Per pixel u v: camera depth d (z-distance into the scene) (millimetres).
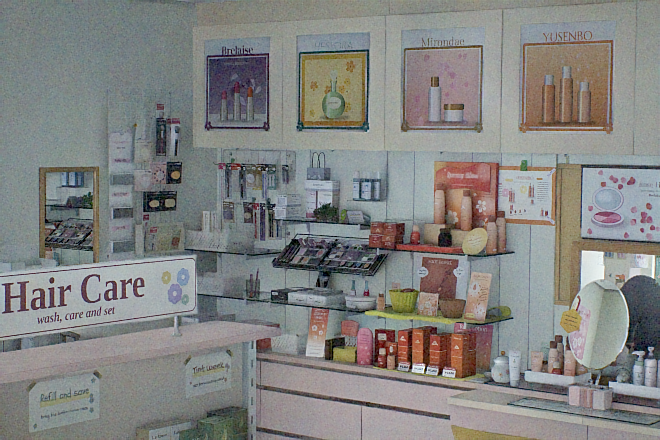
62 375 3087
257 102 6778
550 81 5759
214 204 7213
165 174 6836
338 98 6463
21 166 6181
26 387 3006
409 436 6101
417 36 6168
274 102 6702
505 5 5906
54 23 6294
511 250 6129
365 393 6243
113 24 6584
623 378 5503
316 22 6517
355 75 6394
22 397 2999
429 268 6396
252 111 6801
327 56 6492
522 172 6069
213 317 7029
